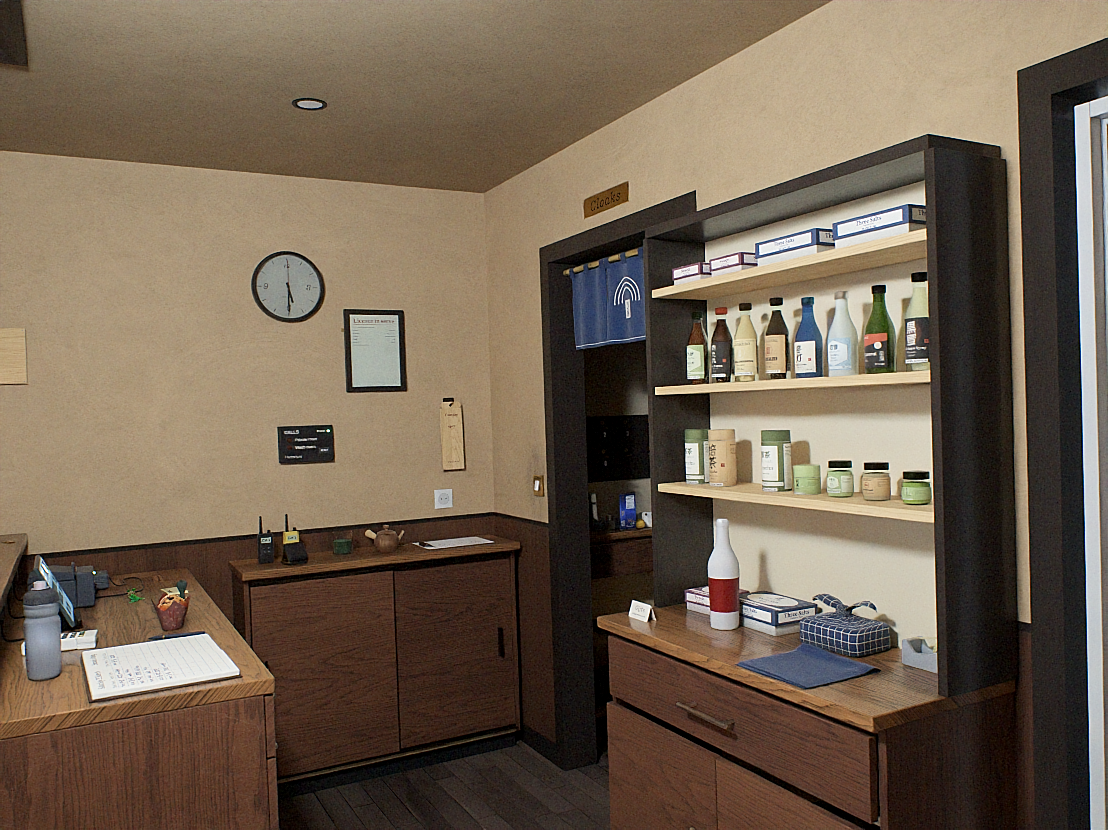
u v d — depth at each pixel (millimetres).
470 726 3787
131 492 3423
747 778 2009
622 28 2359
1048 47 1750
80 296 3341
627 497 4112
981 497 1798
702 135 2705
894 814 1696
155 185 3463
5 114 2847
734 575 2327
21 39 2244
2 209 3223
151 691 1886
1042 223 1774
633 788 2429
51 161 3296
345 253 3815
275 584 3386
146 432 3448
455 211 4053
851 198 2161
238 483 3608
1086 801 1802
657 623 2427
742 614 2363
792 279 2298
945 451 1747
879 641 2072
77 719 1790
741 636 2264
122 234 3409
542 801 3361
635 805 2423
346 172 3680
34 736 1755
